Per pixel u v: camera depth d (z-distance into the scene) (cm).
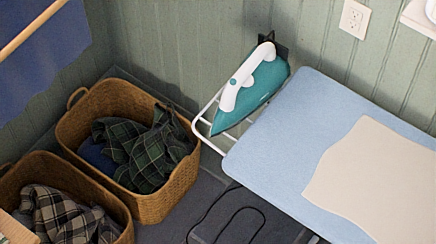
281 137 182.3
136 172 256.3
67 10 175.4
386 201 173.4
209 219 266.4
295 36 196.8
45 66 179.3
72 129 266.2
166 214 264.5
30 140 262.2
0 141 246.4
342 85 190.5
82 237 241.0
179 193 262.7
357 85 195.3
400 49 174.2
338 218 171.2
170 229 264.4
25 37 150.2
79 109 263.7
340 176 176.7
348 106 187.0
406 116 191.7
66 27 178.4
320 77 191.5
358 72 190.9
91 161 266.6
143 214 256.1
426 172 177.3
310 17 186.7
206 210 268.2
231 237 262.8
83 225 246.2
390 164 178.4
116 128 266.9
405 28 167.9
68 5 174.8
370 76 188.9
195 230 264.3
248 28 208.0
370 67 186.3
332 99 188.0
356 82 194.6
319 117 185.3
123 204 239.7
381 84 188.5
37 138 266.1
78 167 258.8
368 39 178.8
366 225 170.3
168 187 247.2
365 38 179.2
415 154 179.8
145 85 279.3
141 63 268.2
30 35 167.1
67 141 282.9
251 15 202.4
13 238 166.5
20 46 167.8
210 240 262.2
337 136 182.5
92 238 248.7
